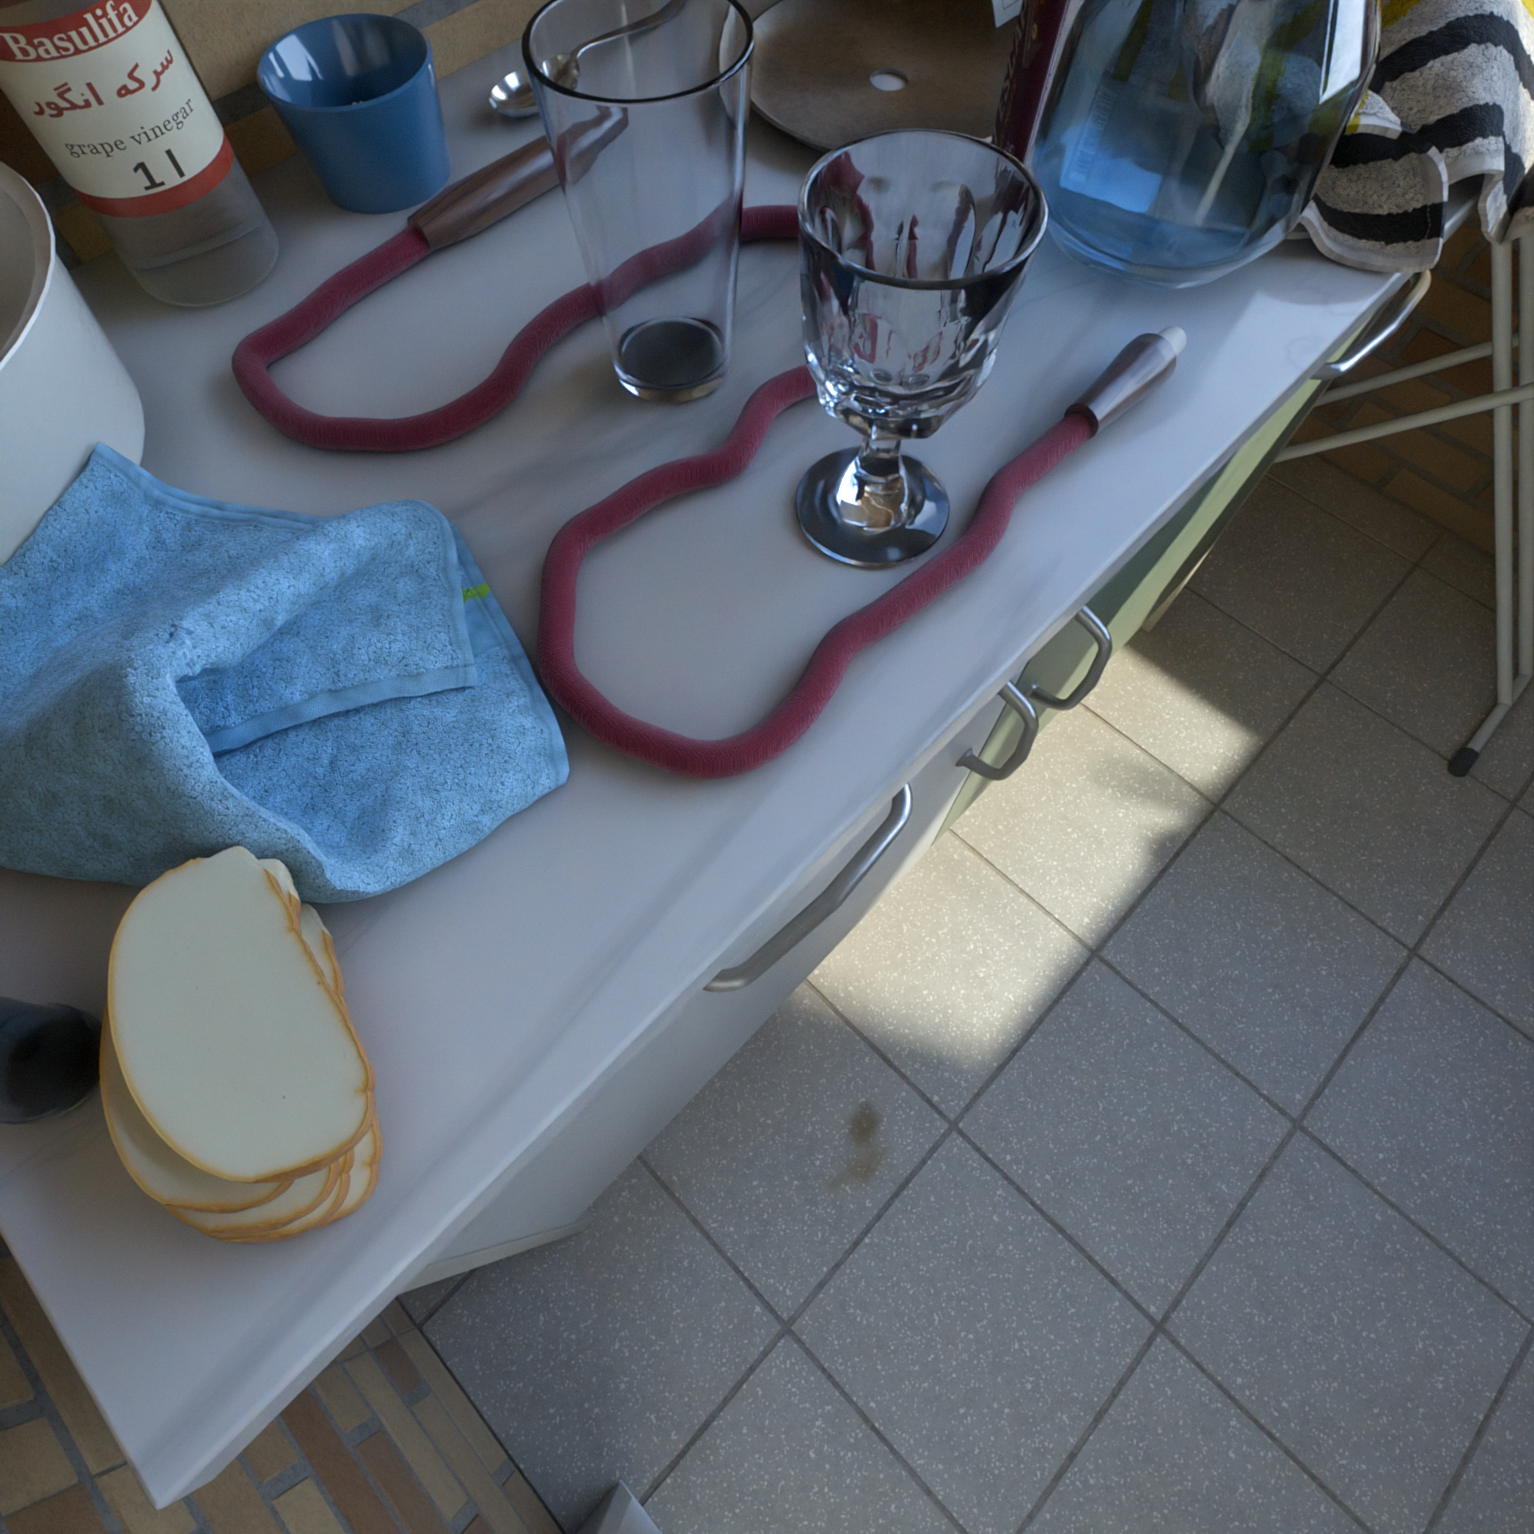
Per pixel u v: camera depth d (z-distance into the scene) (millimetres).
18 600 362
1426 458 1412
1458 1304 997
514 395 449
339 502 428
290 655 353
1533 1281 1005
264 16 495
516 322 481
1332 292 481
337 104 532
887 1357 984
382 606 369
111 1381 276
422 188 521
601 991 326
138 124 409
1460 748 1294
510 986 327
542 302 488
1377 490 1504
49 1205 298
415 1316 1008
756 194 526
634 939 334
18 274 418
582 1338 996
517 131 556
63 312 355
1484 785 1271
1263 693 1339
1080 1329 992
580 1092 312
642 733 354
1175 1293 1006
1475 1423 950
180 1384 276
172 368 470
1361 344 603
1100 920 1193
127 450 397
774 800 357
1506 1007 1135
